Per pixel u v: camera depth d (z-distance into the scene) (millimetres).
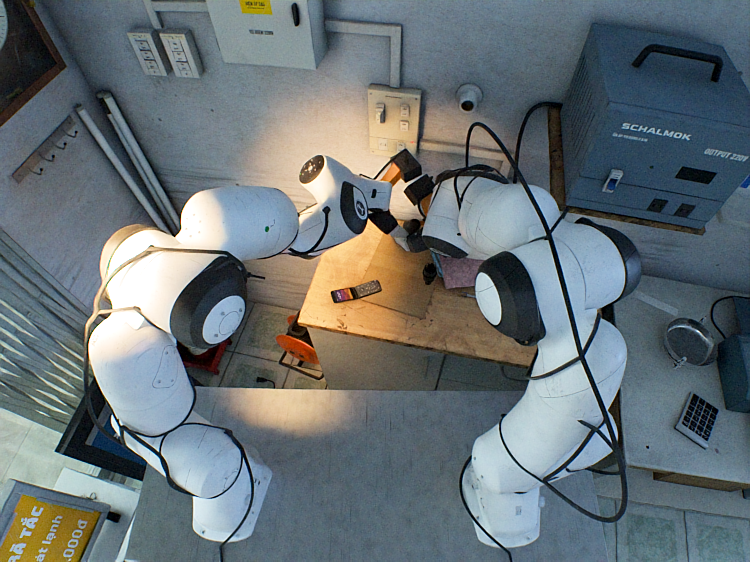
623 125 612
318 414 1058
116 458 1226
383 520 922
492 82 950
